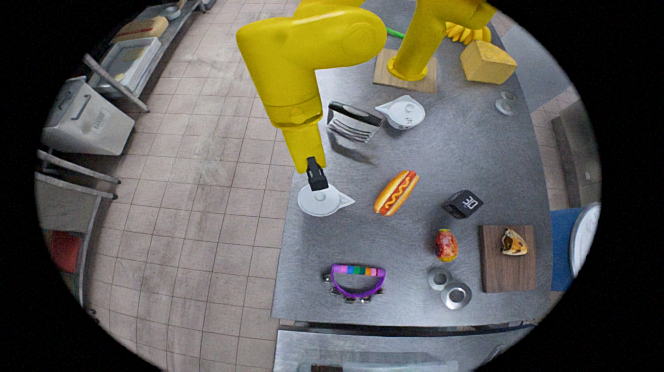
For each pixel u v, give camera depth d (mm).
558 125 1654
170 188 1503
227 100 1723
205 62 1848
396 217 574
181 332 1228
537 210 584
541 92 1074
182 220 1440
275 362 466
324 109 668
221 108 1701
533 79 1022
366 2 841
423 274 532
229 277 1340
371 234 560
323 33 218
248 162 1569
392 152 629
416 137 645
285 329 498
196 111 1691
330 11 215
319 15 213
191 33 1972
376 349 478
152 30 1586
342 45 229
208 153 1585
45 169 1324
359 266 537
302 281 525
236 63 1843
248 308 1287
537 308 500
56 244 1201
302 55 233
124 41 1582
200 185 1513
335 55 239
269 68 240
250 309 1286
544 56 876
